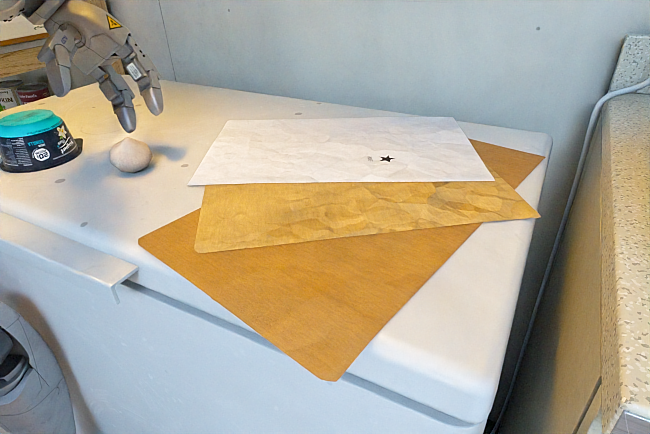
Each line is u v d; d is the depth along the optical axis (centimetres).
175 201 50.8
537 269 87.8
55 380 69.3
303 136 65.8
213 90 88.8
